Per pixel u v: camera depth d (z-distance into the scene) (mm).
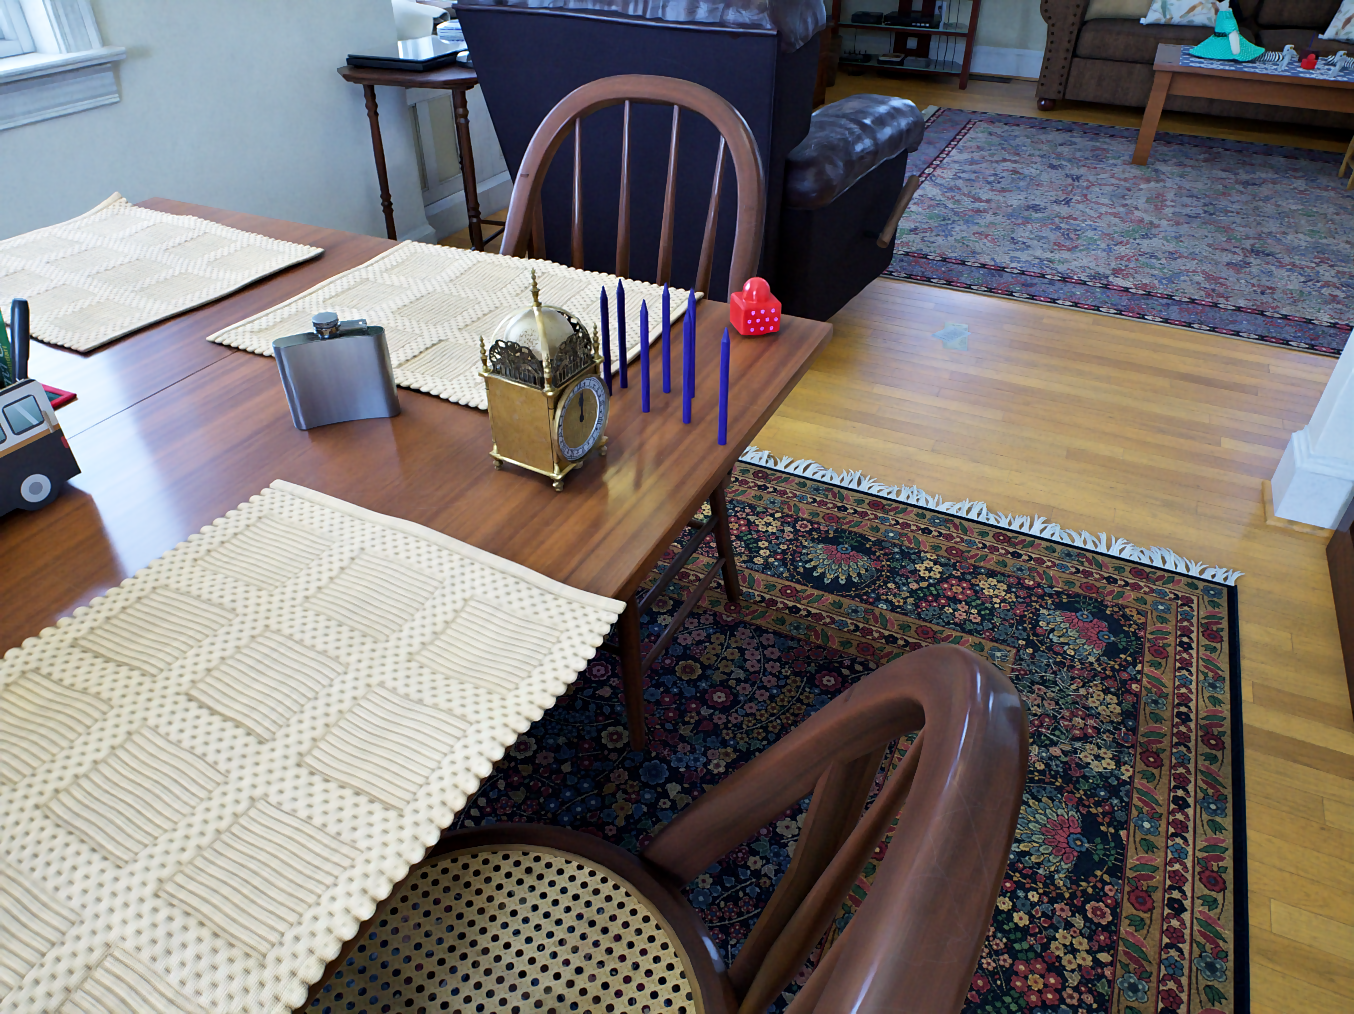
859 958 270
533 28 2120
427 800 512
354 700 574
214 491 770
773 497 2034
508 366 725
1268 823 1352
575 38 2077
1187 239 3424
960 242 3378
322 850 489
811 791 587
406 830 496
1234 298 2967
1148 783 1406
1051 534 1934
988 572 1824
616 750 1463
